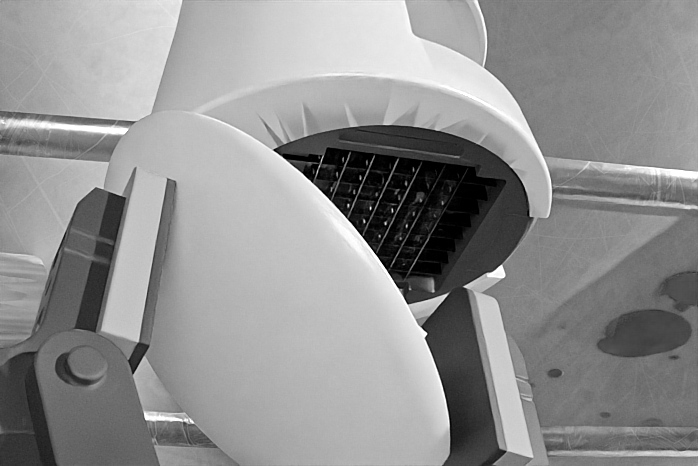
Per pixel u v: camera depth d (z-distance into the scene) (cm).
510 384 14.2
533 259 30.8
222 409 15.6
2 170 27.4
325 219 12.9
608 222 30.7
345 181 17.5
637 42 28.7
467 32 20.9
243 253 13.4
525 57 28.4
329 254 12.8
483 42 21.0
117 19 26.4
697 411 33.9
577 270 31.2
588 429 33.4
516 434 13.4
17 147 27.0
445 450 14.0
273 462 15.6
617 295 31.7
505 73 28.5
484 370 14.1
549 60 28.5
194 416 17.1
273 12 16.5
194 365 15.4
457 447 14.0
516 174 17.3
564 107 29.1
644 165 30.2
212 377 15.1
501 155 16.6
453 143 16.5
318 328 13.1
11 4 25.8
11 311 25.8
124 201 13.4
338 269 12.8
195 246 14.0
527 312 31.4
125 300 11.5
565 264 31.0
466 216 19.1
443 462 14.2
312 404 13.8
